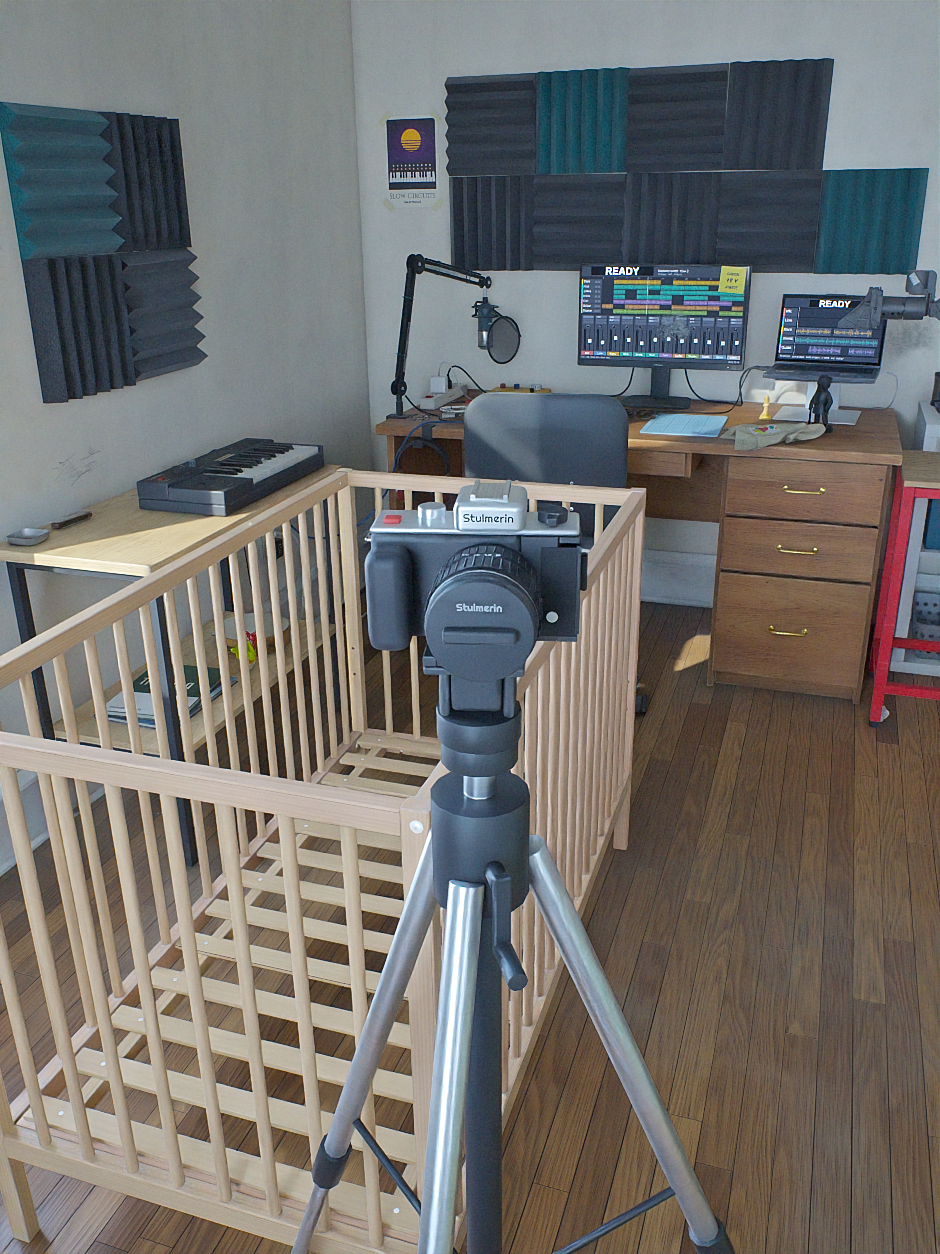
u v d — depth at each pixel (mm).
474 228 3564
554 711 1538
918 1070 1770
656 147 3276
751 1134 1654
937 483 2634
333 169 3470
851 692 3080
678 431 3026
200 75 2720
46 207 2231
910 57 3012
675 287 3300
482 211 3516
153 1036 1245
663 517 3683
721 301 3271
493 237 3553
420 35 3419
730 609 3057
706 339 3327
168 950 1776
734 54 3152
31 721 1406
